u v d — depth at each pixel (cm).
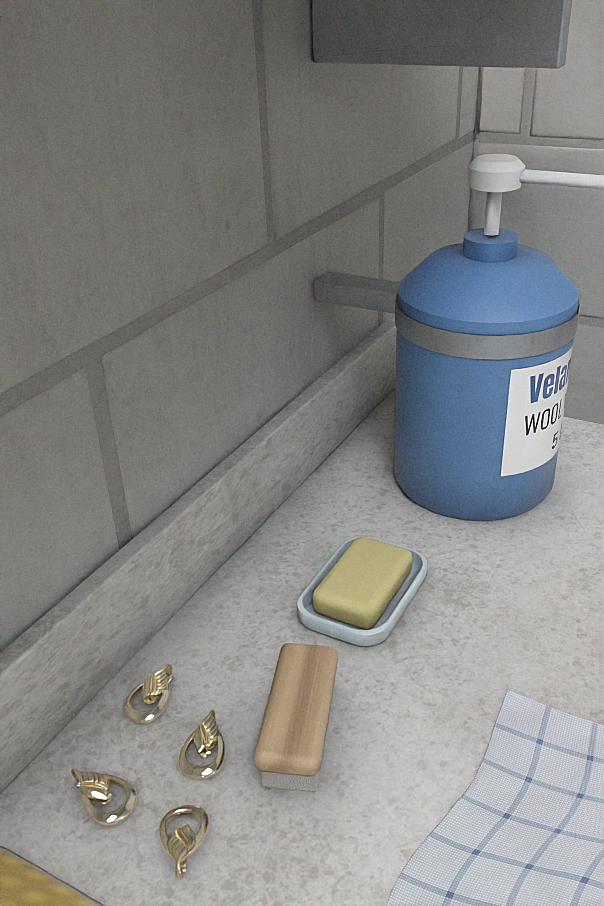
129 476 59.7
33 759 54.2
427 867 46.8
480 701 56.9
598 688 57.5
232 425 70.8
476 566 69.2
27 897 45.3
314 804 50.6
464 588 66.9
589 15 95.2
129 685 59.3
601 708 56.0
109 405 56.3
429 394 69.8
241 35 59.8
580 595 65.7
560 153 103.6
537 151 104.8
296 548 72.1
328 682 54.5
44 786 52.4
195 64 56.0
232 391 69.6
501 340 64.8
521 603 65.1
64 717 55.9
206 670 60.3
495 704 56.6
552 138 103.4
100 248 51.9
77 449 54.4
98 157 50.0
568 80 99.4
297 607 63.9
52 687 54.0
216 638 63.1
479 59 62.4
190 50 55.3
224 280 65.2
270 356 73.9
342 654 61.2
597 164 102.2
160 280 57.8
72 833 49.5
